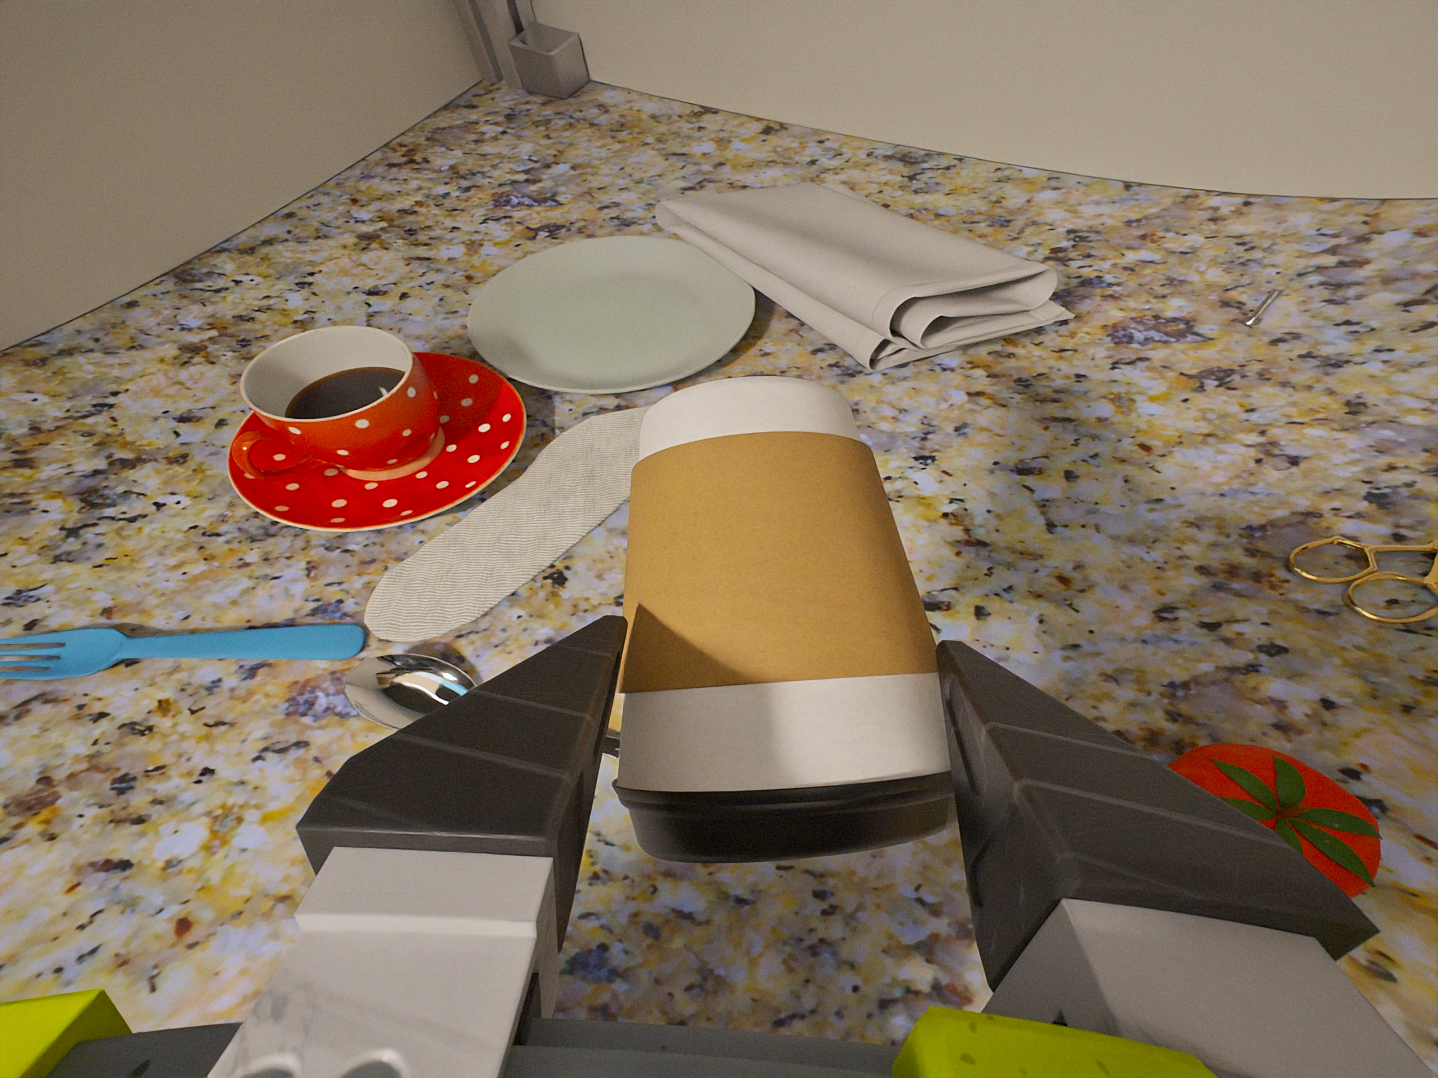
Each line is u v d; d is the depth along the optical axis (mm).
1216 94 520
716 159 634
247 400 401
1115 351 483
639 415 477
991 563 404
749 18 605
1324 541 394
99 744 383
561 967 314
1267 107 517
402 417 410
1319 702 354
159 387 523
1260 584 387
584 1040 92
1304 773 298
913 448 452
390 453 425
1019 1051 74
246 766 371
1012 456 443
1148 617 381
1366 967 304
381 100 657
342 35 621
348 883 87
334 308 560
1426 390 447
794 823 130
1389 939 308
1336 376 458
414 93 677
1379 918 311
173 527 456
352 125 647
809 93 625
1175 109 532
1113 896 91
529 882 88
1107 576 395
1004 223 562
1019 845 105
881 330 398
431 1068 78
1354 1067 83
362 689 371
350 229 612
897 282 397
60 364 539
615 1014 304
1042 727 119
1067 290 518
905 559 160
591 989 309
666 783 138
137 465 485
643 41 659
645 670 147
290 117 611
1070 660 371
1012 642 378
